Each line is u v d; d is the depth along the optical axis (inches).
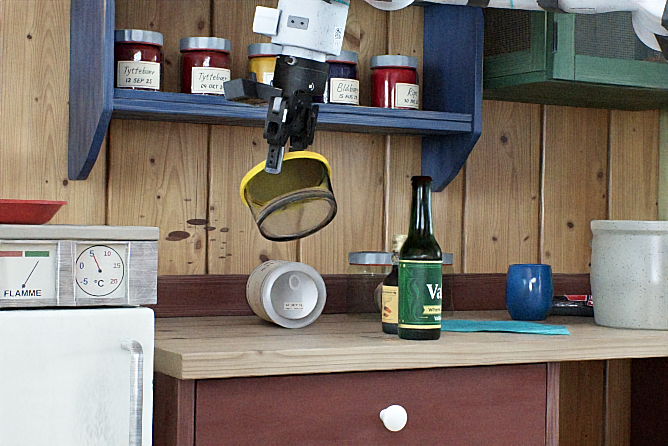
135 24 79.63
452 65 86.76
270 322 77.59
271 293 73.28
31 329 52.71
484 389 68.08
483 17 84.63
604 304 78.91
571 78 80.42
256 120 77.88
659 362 97.14
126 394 54.78
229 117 76.02
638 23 61.72
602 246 79.04
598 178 98.52
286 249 85.11
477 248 92.83
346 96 81.54
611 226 78.18
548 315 83.30
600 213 98.71
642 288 76.94
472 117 84.54
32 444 52.78
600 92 86.43
